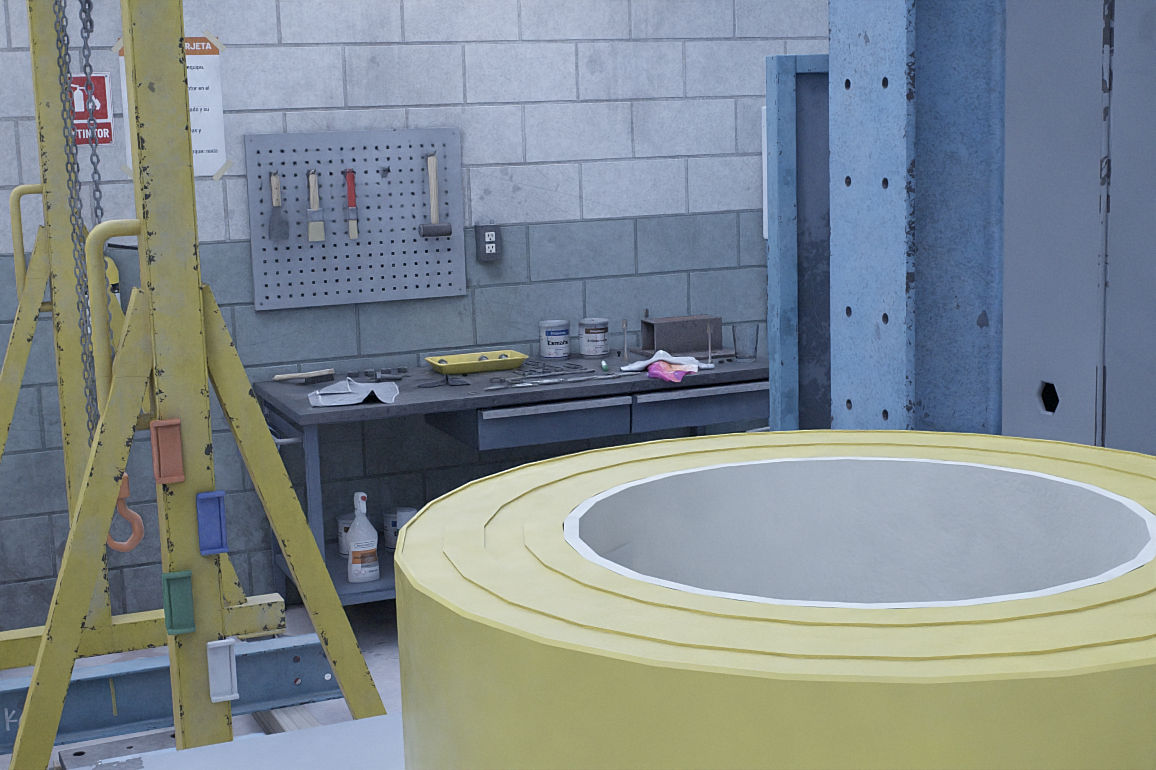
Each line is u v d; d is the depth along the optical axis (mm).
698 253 5726
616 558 241
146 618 4336
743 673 163
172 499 2505
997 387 3512
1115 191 358
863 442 270
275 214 5076
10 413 4130
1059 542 240
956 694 159
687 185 5675
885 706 160
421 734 200
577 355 5527
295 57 5084
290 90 5092
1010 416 394
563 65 5433
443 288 5359
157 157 2426
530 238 5473
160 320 2461
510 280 5466
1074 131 363
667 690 166
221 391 2527
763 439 275
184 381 2487
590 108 5492
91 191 4905
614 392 4954
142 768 321
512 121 5391
